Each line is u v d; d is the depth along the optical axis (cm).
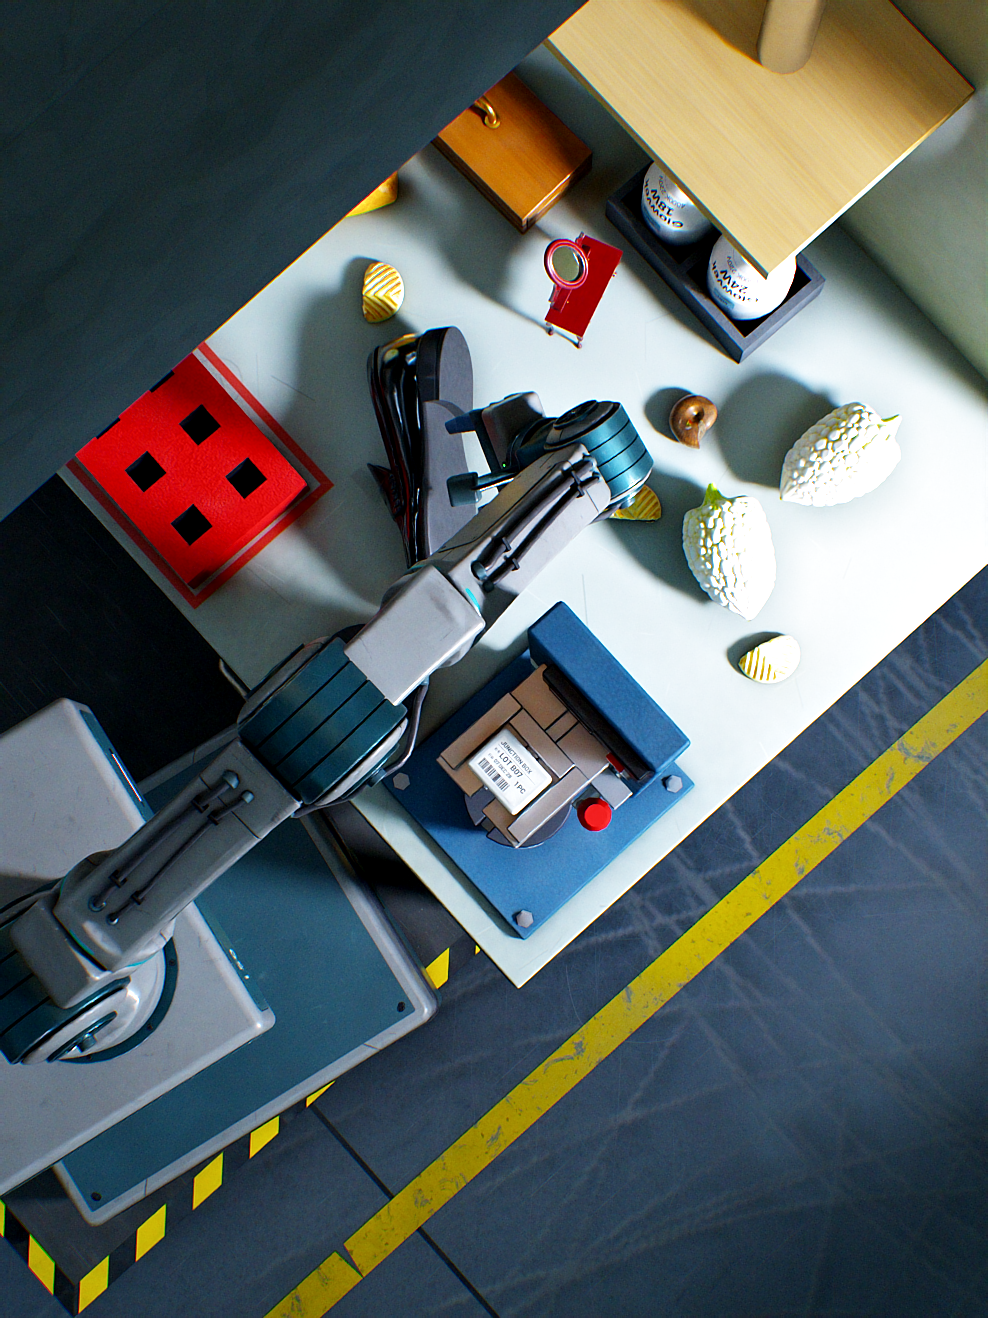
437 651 150.0
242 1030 185.6
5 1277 277.8
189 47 23.4
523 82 207.2
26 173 22.9
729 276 193.9
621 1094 277.9
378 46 27.4
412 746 151.0
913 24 158.6
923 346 204.1
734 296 194.9
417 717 151.4
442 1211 277.2
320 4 25.0
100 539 285.2
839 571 202.5
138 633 284.0
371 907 256.0
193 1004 185.9
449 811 200.3
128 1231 277.4
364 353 205.4
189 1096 253.7
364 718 146.0
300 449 204.7
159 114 24.2
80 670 283.7
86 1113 185.4
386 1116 278.4
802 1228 275.9
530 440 172.9
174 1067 185.5
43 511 285.7
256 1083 253.6
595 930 279.7
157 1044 185.7
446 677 202.6
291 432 204.9
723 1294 275.4
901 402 203.7
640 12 159.1
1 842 187.5
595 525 203.4
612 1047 278.3
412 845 201.3
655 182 194.7
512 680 201.2
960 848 279.5
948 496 202.9
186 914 186.6
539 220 206.1
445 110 31.3
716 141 158.2
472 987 279.5
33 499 285.8
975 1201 275.6
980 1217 275.5
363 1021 253.9
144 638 283.9
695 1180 276.7
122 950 159.0
